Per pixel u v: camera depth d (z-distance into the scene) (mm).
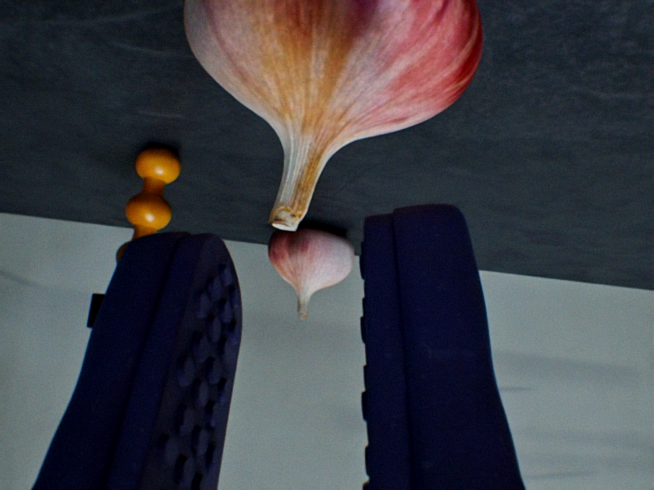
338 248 318
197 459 51
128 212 214
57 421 391
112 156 244
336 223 315
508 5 110
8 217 428
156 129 206
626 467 374
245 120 189
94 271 416
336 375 395
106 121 202
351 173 229
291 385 394
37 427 390
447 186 229
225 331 64
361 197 260
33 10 130
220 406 59
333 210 289
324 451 384
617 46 116
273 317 406
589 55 122
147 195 215
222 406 60
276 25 85
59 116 202
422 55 88
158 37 140
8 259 420
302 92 92
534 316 401
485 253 341
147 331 51
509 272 391
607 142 165
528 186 215
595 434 380
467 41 91
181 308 53
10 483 380
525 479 375
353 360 397
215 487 55
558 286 405
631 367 390
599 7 104
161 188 222
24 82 173
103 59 154
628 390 387
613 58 121
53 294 413
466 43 91
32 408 393
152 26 135
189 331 53
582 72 130
